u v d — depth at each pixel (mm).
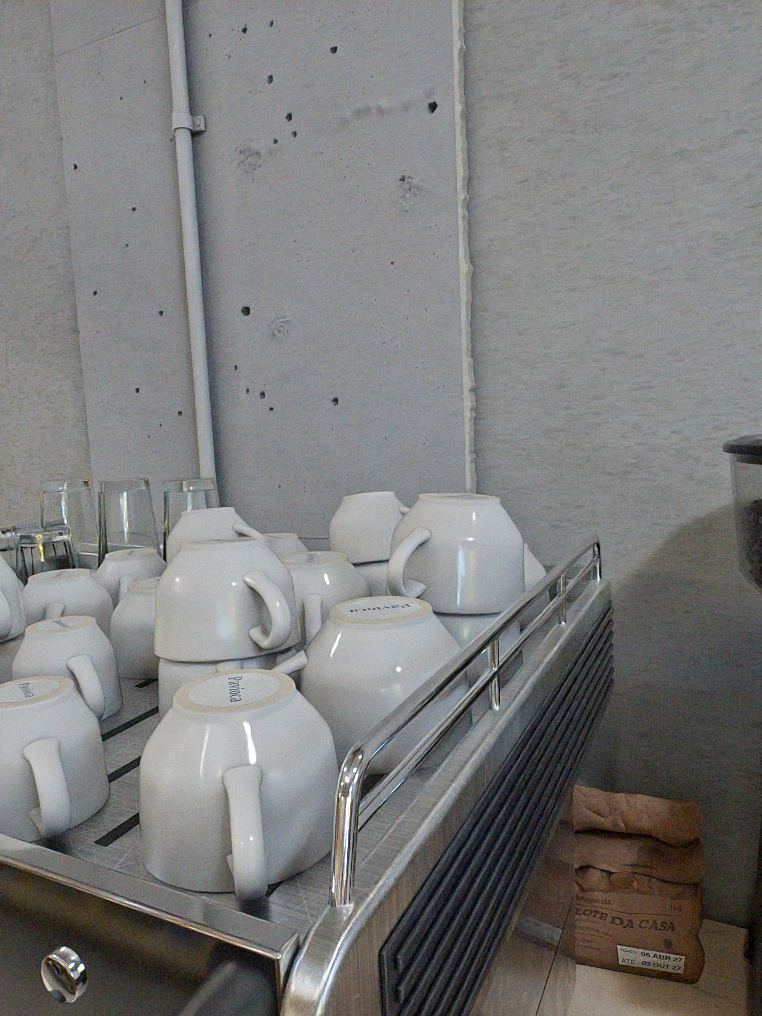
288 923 245
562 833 597
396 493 884
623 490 779
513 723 359
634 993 688
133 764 368
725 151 696
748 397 714
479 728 341
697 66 698
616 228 749
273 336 934
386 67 821
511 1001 462
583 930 718
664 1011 666
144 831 279
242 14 895
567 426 797
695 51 697
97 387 1086
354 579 530
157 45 958
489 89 788
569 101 753
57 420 1155
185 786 264
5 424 1212
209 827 262
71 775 312
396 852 246
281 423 947
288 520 962
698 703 772
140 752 382
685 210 718
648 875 691
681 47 702
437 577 450
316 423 923
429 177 814
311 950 207
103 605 568
